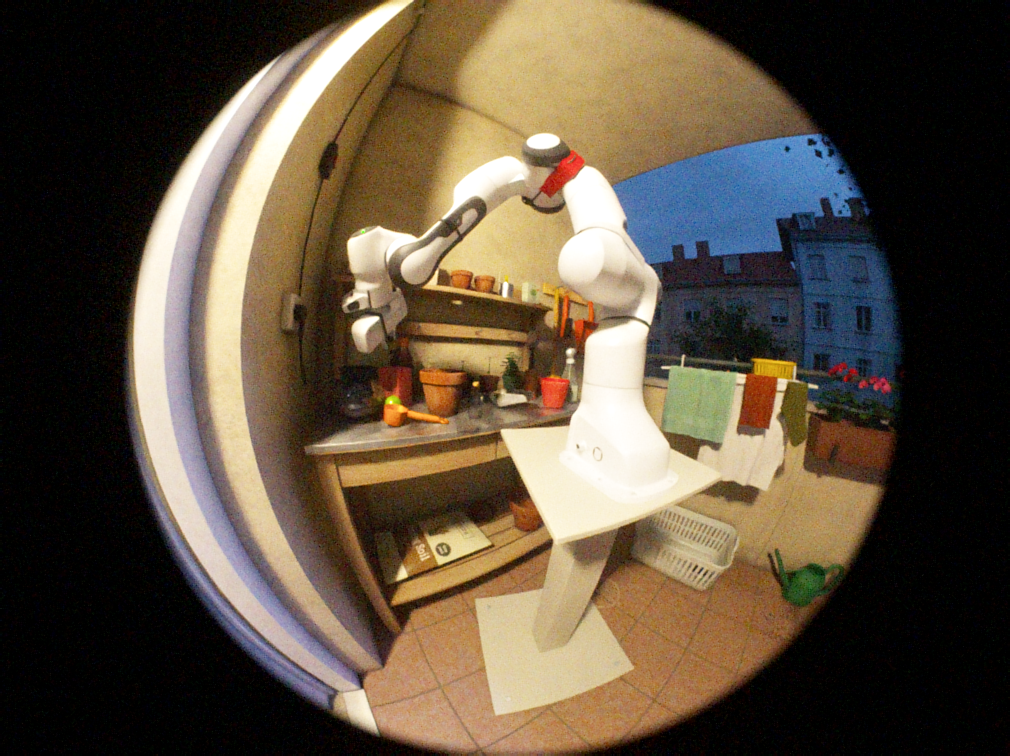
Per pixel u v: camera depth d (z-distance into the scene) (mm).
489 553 755
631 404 330
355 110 320
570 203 385
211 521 102
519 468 351
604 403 339
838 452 280
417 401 753
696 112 511
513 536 867
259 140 106
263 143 114
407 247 363
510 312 1119
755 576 467
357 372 565
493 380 898
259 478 193
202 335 131
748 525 634
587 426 350
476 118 816
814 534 317
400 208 733
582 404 383
